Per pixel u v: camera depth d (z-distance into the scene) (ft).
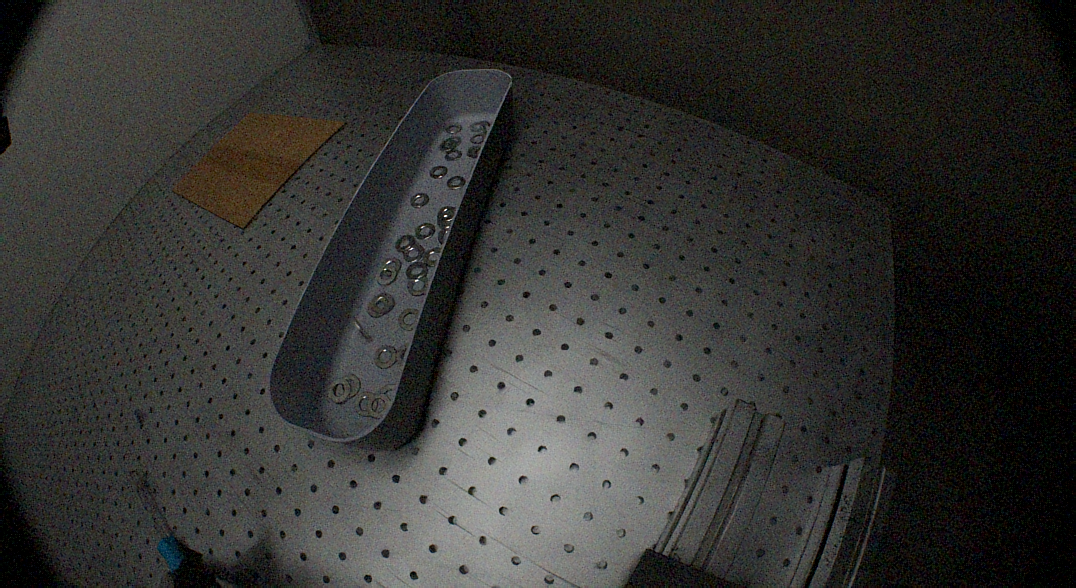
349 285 0.986
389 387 0.899
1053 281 1.929
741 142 1.406
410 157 1.246
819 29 2.593
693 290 1.038
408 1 3.534
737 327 0.969
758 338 0.947
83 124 1.021
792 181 1.280
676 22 3.424
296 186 1.371
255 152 1.546
